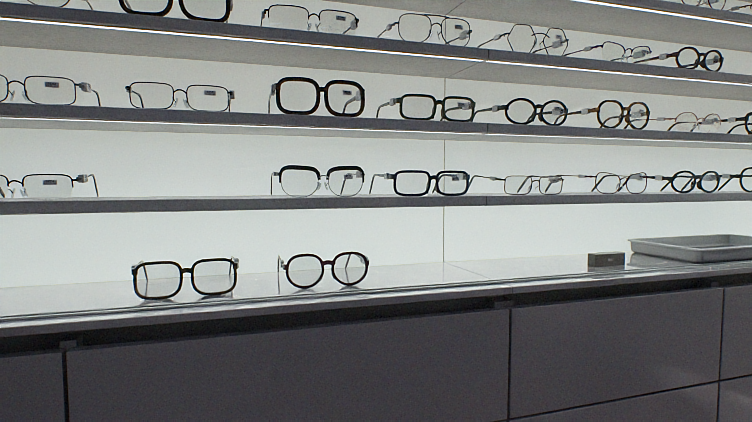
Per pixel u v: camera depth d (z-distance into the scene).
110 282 0.759
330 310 0.691
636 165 1.093
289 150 0.845
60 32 0.640
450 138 0.895
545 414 0.769
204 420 0.602
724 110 1.169
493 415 0.737
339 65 0.826
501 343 0.733
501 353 0.734
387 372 0.676
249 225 0.832
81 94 0.740
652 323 0.827
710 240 1.157
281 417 0.632
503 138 0.896
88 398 0.559
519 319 0.740
